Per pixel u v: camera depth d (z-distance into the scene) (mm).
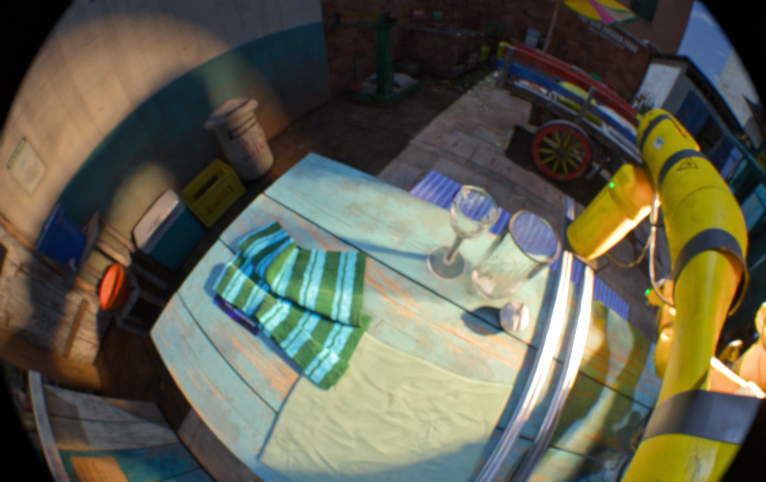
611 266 1177
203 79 920
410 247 399
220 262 378
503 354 307
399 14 1954
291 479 204
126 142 660
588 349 296
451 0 2451
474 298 353
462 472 215
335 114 1970
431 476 216
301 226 419
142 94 592
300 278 346
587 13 1101
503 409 263
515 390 277
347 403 273
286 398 270
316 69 1712
